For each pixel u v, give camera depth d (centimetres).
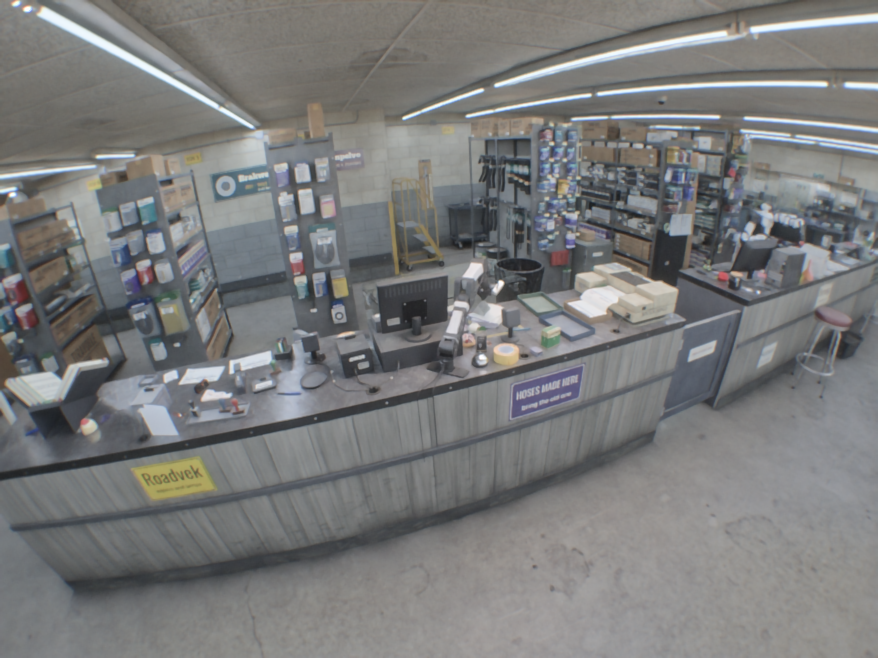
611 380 211.1
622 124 789.1
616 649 137.6
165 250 295.5
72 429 145.7
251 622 157.3
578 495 224.9
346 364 177.8
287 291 583.3
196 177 467.6
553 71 244.4
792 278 252.6
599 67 253.9
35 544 134.1
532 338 205.3
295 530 183.2
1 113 116.7
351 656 145.3
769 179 715.4
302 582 180.8
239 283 548.5
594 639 144.0
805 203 641.1
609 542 191.4
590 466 241.7
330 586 179.3
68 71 108.3
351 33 163.1
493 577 181.4
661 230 461.9
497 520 214.8
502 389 185.2
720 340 249.1
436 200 739.2
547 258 456.3
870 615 108.9
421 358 187.0
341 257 356.4
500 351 190.7
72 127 198.9
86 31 73.2
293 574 185.0
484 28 170.3
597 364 201.0
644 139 447.7
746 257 255.3
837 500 175.4
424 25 162.1
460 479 204.0
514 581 178.1
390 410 169.2
